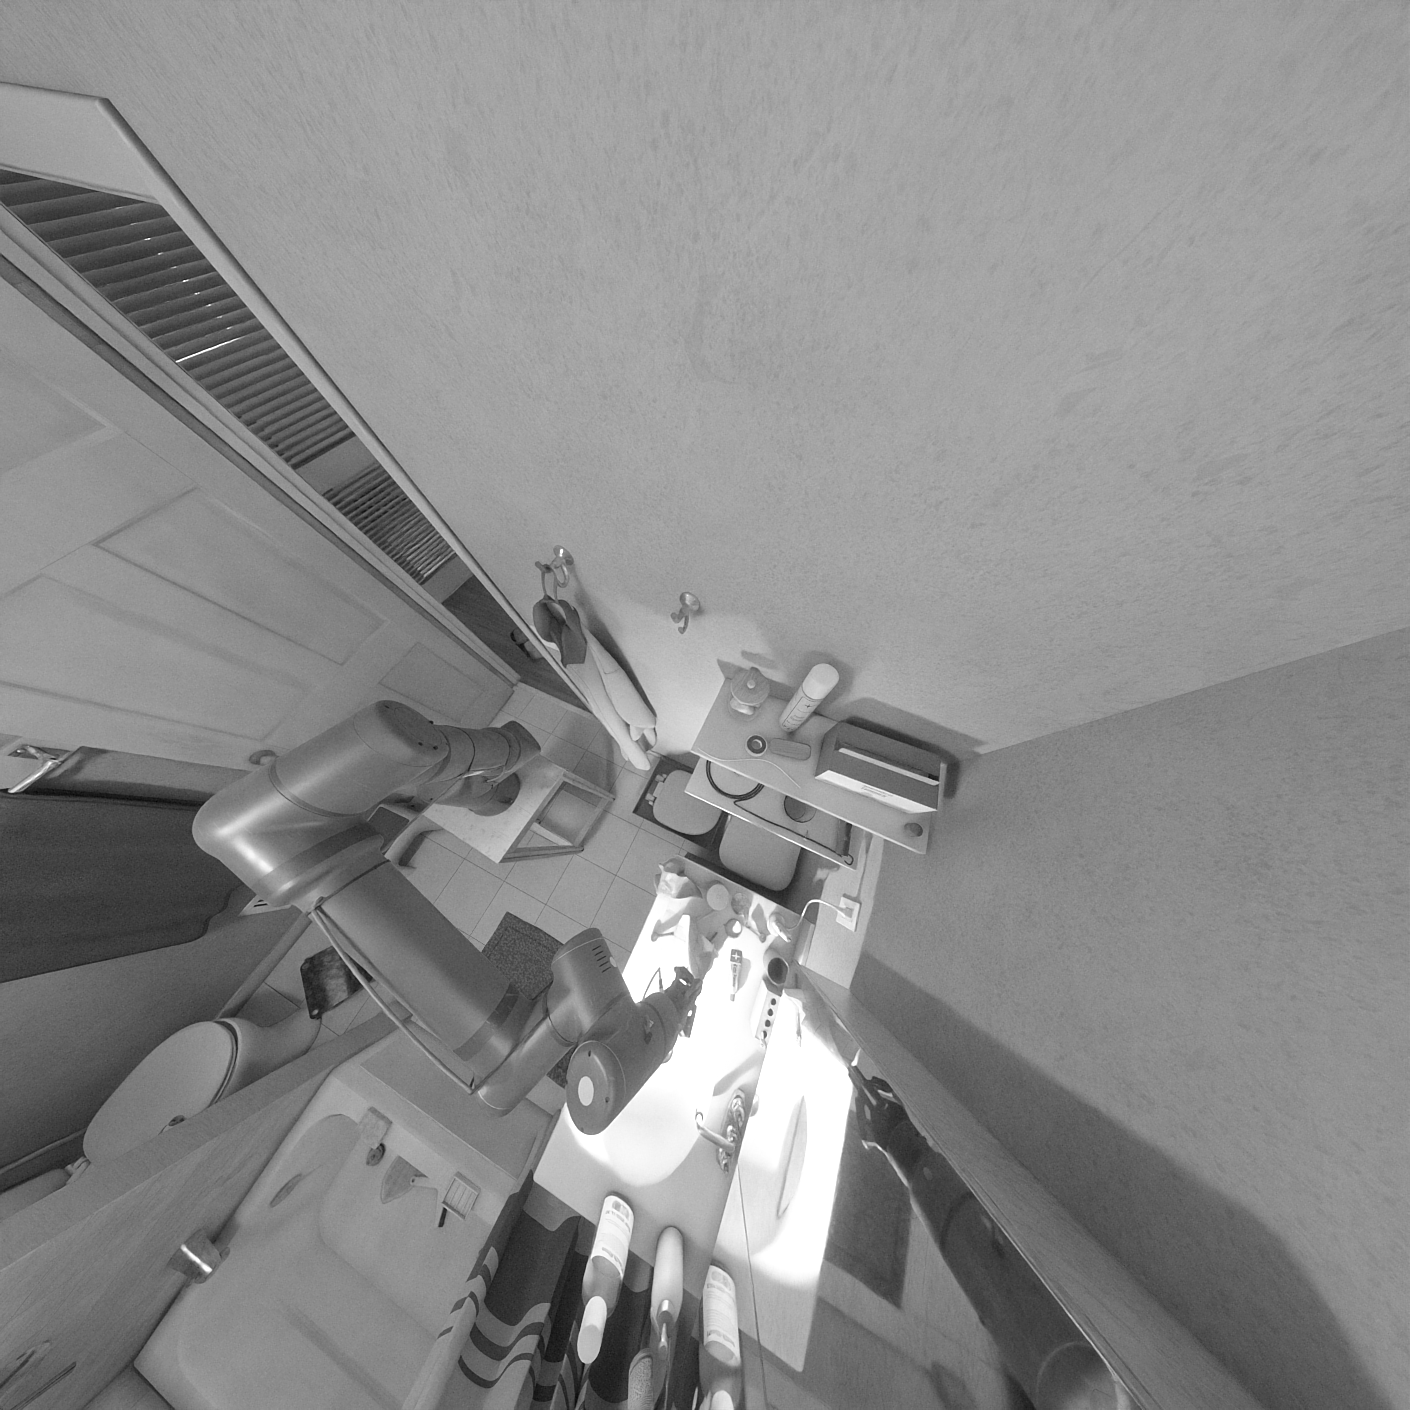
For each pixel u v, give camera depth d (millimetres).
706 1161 853
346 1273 1222
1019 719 509
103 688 865
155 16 251
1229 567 265
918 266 206
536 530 610
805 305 239
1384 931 215
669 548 507
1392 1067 197
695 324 273
